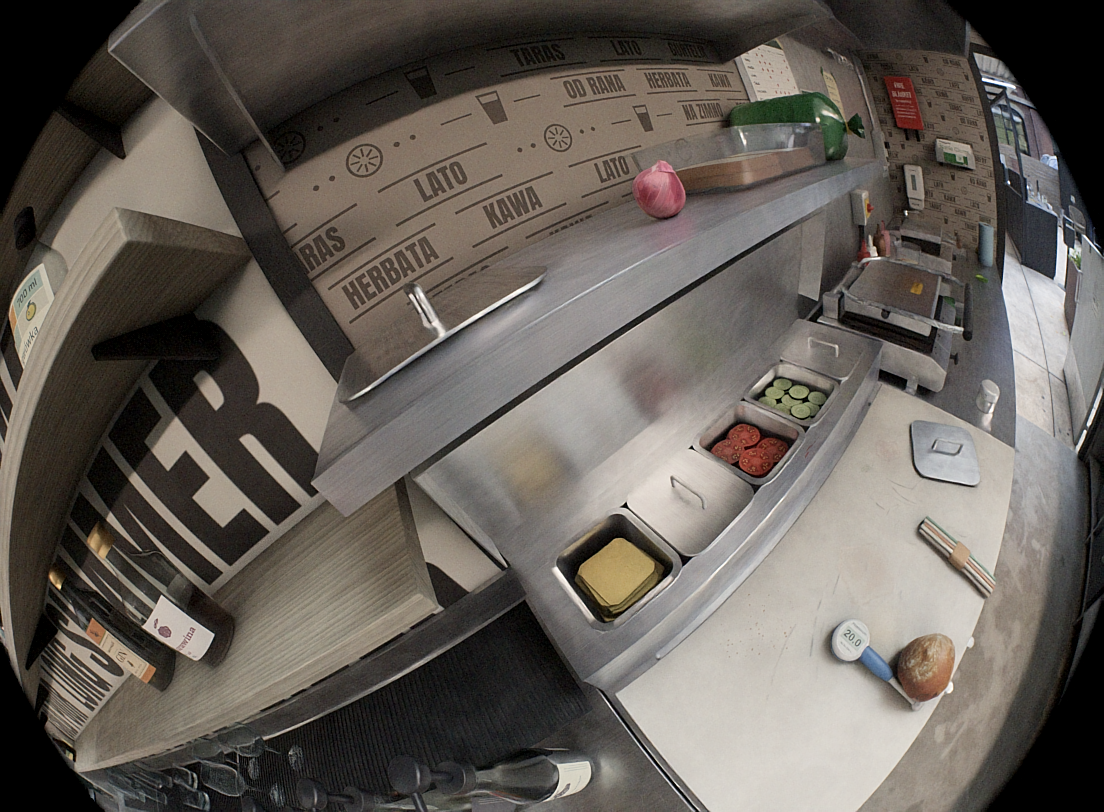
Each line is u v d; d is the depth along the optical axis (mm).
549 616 469
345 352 349
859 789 137
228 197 213
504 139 331
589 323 168
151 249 93
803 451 482
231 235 216
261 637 244
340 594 257
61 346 53
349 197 288
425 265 359
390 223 321
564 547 552
